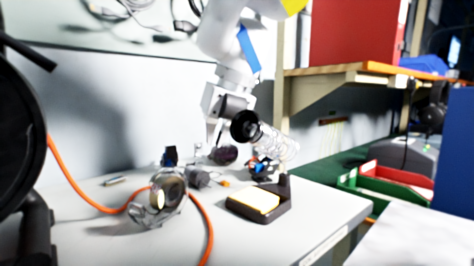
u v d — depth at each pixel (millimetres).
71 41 452
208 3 331
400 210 362
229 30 325
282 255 264
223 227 320
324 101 1134
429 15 1674
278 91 746
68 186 462
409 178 756
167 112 618
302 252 269
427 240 290
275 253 268
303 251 271
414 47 1609
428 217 343
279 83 740
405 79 721
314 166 965
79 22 456
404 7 677
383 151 854
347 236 403
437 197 549
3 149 220
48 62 303
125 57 533
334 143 1264
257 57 368
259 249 275
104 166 537
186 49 609
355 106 1372
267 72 845
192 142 681
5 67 211
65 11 441
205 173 451
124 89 541
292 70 690
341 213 357
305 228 317
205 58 649
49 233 271
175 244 284
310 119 1075
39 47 438
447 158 528
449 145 523
